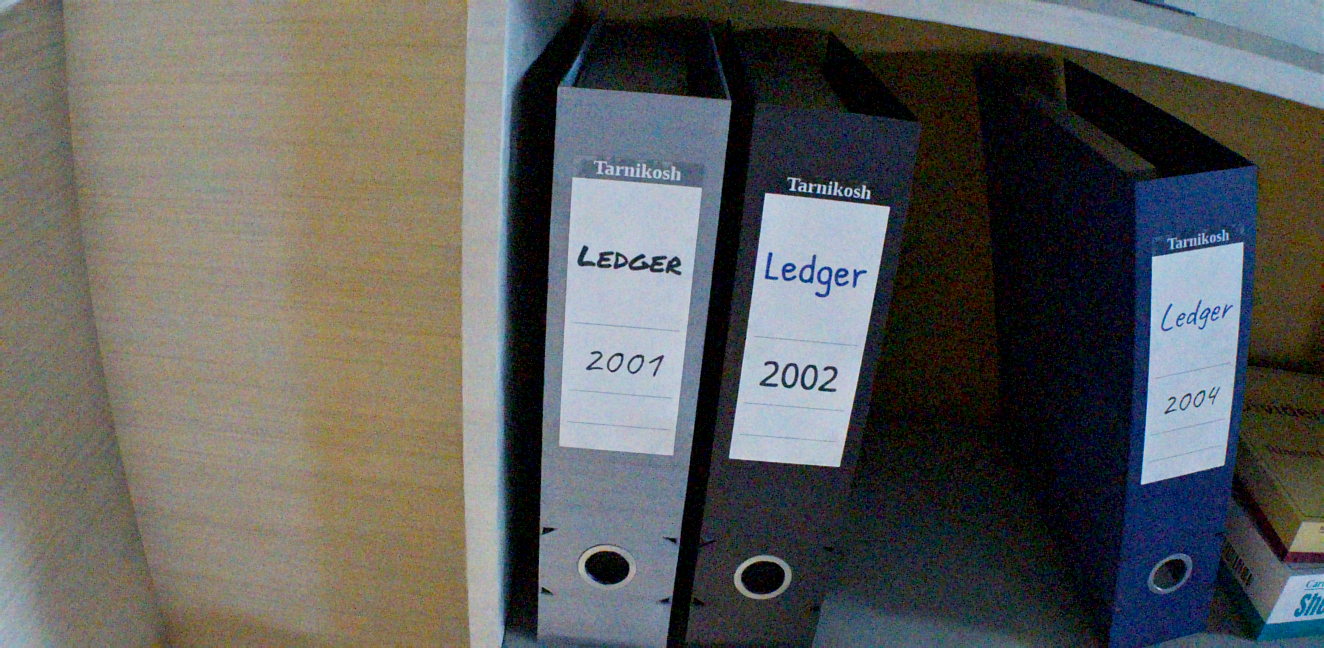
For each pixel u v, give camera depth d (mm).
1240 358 462
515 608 579
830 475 497
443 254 798
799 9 671
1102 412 530
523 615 574
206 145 757
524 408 586
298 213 784
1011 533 681
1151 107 527
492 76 395
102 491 868
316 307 823
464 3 703
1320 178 700
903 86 693
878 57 684
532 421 641
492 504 494
